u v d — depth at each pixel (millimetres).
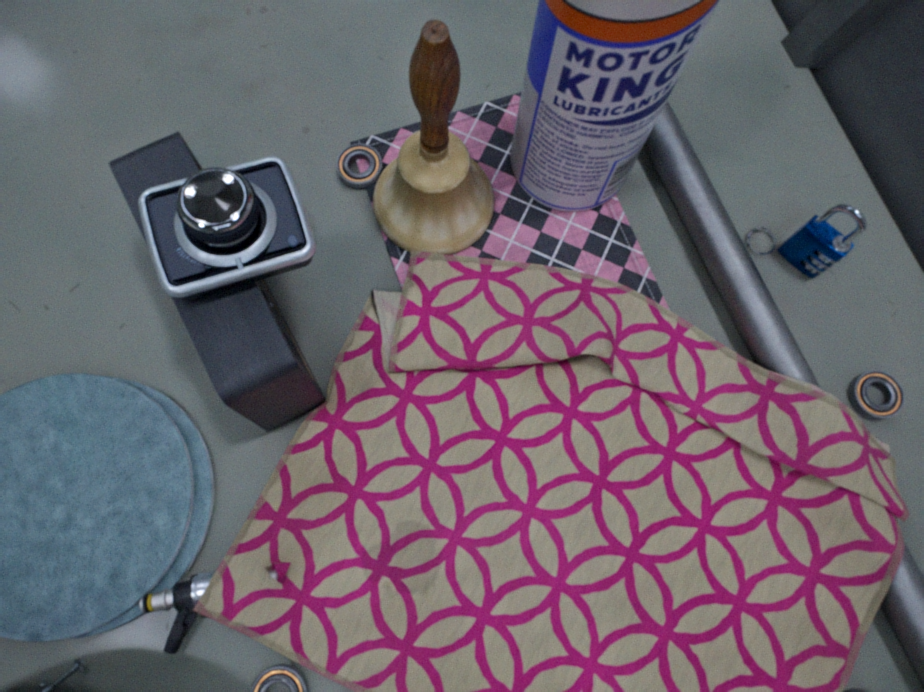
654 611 387
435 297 424
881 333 437
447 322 421
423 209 415
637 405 419
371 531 395
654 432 415
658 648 381
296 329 430
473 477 405
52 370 419
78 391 403
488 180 453
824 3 466
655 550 396
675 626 385
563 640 381
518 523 398
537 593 388
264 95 477
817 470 385
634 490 405
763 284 420
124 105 472
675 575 392
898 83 451
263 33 491
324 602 383
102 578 375
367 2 501
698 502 404
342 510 398
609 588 389
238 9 496
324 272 441
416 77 319
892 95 456
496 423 412
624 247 448
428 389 418
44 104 471
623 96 335
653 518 401
